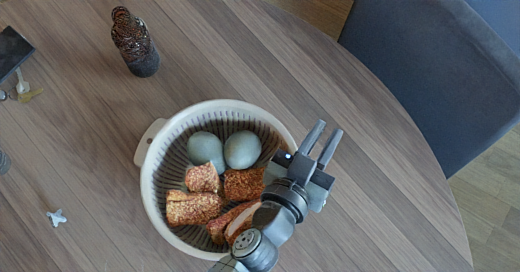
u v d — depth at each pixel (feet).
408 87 4.153
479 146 3.967
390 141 3.745
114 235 3.643
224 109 3.521
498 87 3.565
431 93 4.009
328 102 3.813
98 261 3.608
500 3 4.265
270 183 2.615
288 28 3.938
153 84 3.866
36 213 3.684
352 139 3.753
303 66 3.874
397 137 3.750
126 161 3.750
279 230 2.450
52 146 3.783
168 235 3.300
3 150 3.783
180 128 3.555
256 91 3.841
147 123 3.805
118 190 3.708
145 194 3.356
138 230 3.647
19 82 3.875
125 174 3.730
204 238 3.615
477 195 6.162
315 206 2.568
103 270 3.595
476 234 6.069
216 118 3.650
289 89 3.839
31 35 3.964
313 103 3.814
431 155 3.719
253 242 2.382
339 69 3.864
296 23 3.946
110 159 3.755
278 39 3.922
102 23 3.974
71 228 3.658
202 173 3.480
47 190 3.717
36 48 3.942
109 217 3.669
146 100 3.842
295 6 6.701
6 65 3.878
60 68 3.905
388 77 4.262
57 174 3.739
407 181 3.684
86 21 3.980
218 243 3.516
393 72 4.186
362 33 4.215
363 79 3.845
